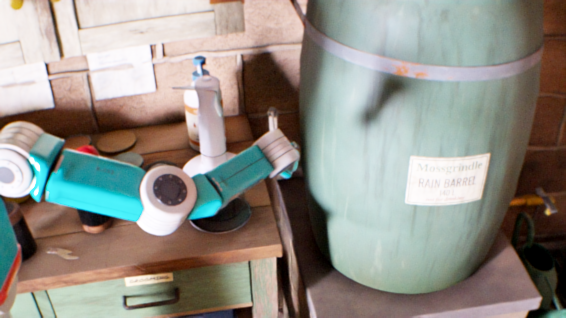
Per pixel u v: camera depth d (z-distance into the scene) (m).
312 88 1.371
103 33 1.310
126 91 1.702
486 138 1.292
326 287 1.690
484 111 1.242
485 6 1.111
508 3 1.125
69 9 1.254
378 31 1.167
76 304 1.500
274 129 1.030
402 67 1.187
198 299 1.557
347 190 1.454
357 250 1.578
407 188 1.373
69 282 1.423
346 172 1.420
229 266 1.497
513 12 1.135
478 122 1.255
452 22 1.117
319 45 1.287
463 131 1.264
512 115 1.280
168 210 0.920
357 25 1.186
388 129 1.287
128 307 1.482
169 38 1.349
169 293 1.526
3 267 1.002
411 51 1.165
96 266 1.420
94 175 0.898
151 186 0.919
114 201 0.908
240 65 1.707
